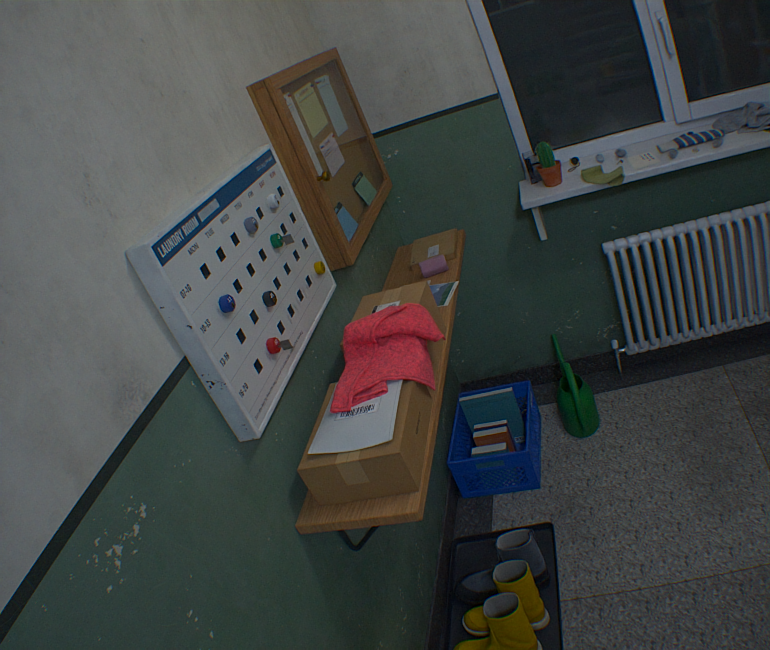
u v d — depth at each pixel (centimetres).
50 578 66.3
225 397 107.3
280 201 143.6
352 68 217.2
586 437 233.6
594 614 166.3
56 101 86.1
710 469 194.5
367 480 118.8
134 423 88.3
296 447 131.9
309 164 158.7
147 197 103.8
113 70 100.8
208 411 106.4
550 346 264.0
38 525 67.2
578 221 233.1
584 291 247.9
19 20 80.3
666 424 221.7
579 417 223.9
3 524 62.5
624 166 204.1
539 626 167.5
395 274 218.0
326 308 164.6
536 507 212.7
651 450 213.8
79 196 87.7
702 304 225.0
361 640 135.0
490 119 218.8
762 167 207.8
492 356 271.6
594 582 176.1
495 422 230.9
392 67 214.8
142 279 97.2
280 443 126.2
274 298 126.4
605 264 240.2
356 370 139.0
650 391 241.1
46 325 76.7
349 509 121.2
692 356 248.6
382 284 212.8
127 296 93.6
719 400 220.2
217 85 136.0
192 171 119.1
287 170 159.6
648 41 200.9
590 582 176.7
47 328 76.8
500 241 243.1
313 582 123.2
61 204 83.8
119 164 98.2
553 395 263.9
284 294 134.7
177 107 118.4
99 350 85.2
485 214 238.4
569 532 197.2
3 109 75.6
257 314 121.9
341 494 122.1
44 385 74.1
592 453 224.9
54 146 84.3
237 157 137.8
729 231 207.9
